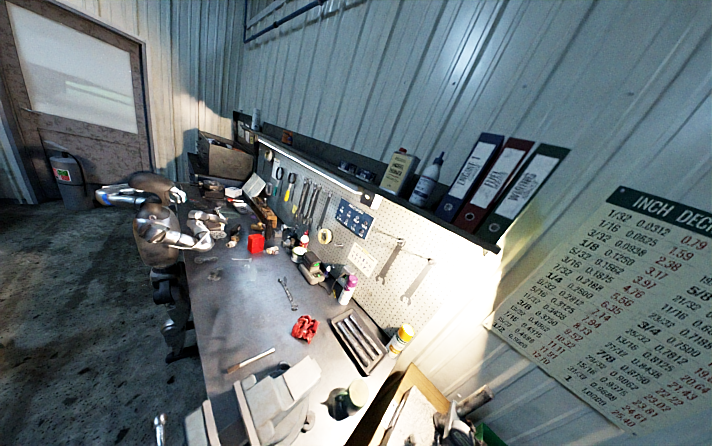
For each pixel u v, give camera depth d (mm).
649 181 372
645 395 380
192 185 1553
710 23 282
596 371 437
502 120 550
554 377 495
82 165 1668
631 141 385
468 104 609
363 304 974
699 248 323
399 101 786
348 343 765
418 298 747
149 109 1831
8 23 1109
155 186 655
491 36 543
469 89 602
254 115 1509
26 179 1472
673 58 323
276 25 1392
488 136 390
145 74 1685
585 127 431
